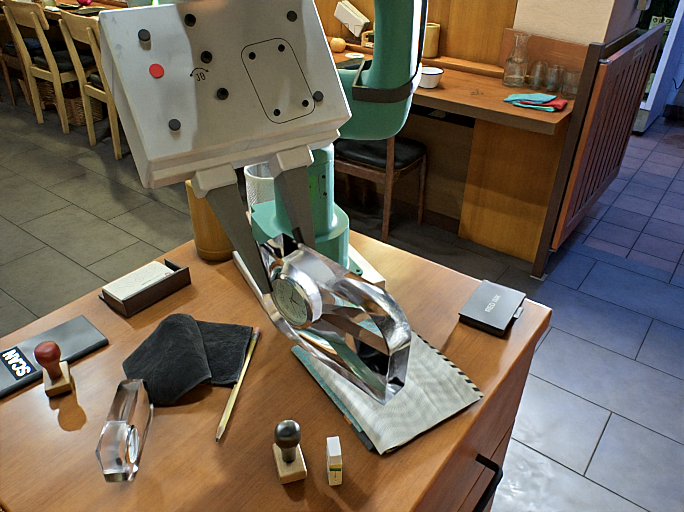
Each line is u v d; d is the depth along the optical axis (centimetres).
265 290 31.7
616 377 190.3
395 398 59.3
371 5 271.2
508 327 71.4
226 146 29.4
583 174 222.8
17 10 347.4
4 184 311.8
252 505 50.1
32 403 60.0
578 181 216.2
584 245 263.3
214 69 29.4
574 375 190.8
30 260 247.3
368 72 61.5
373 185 288.4
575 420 174.3
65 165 334.9
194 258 84.3
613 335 208.7
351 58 266.0
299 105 31.1
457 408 59.0
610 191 312.9
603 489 154.1
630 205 298.6
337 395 59.4
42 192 304.0
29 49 392.2
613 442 167.5
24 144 362.1
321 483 52.1
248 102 29.9
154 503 50.2
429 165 261.3
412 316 73.1
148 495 50.9
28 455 54.4
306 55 31.6
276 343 68.4
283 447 49.9
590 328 212.0
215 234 80.9
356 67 69.7
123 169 331.1
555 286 234.9
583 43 210.5
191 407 59.6
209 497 50.7
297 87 31.1
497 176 241.9
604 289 233.5
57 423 57.7
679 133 392.4
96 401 60.3
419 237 268.0
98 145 362.4
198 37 29.2
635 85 246.6
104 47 29.3
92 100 390.3
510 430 85.4
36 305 220.3
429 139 255.1
